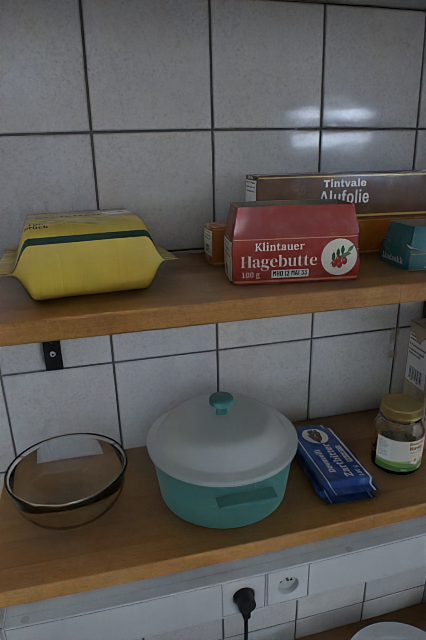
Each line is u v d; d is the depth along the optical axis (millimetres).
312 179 589
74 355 685
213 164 650
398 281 508
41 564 536
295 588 876
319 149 679
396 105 684
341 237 499
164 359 721
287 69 632
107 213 502
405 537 909
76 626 778
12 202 601
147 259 460
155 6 571
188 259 635
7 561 540
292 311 476
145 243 455
